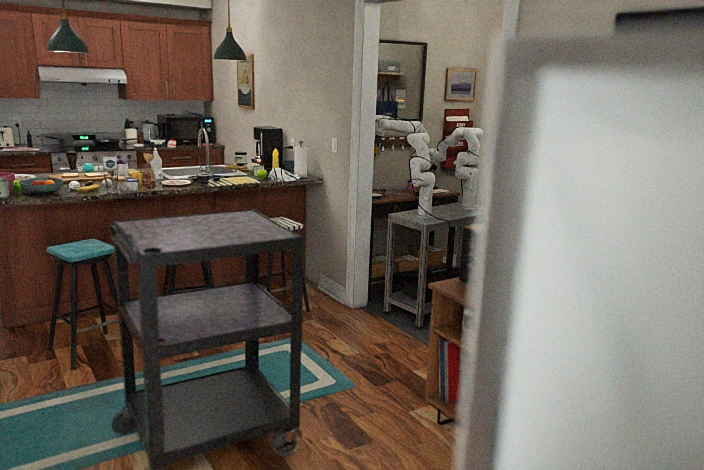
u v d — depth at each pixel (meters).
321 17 4.479
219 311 2.719
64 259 3.434
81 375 3.463
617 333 1.024
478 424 0.835
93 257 3.504
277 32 5.119
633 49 0.595
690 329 1.156
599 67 0.617
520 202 0.758
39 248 4.036
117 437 2.899
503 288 0.778
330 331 4.144
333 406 3.224
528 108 0.731
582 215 0.895
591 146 0.867
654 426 1.172
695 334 1.171
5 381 3.380
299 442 2.906
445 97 5.052
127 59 6.065
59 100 6.117
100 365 3.582
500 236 0.759
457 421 2.887
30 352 3.718
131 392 2.914
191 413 2.768
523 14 2.894
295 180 4.630
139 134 6.287
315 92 4.683
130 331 2.569
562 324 0.934
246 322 2.613
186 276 4.633
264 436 2.944
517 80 0.709
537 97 0.727
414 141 4.168
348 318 4.372
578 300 0.941
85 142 6.276
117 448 2.817
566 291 0.919
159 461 2.462
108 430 2.952
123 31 5.987
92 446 2.828
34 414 3.071
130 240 2.339
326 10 4.408
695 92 0.973
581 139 0.852
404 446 2.904
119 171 4.501
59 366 3.560
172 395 2.911
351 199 4.382
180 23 6.246
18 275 4.009
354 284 4.508
